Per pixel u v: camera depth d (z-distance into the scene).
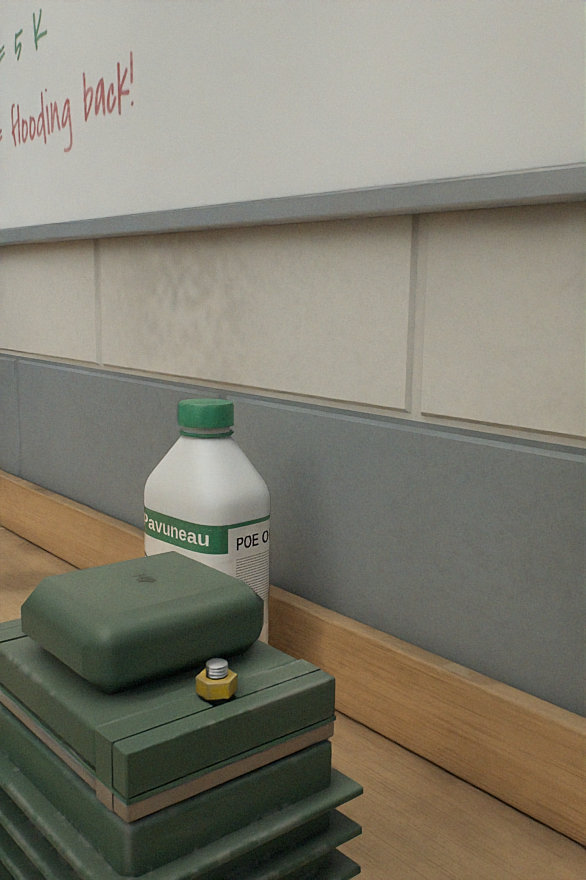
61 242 0.966
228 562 0.590
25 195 0.992
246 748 0.301
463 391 0.552
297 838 0.323
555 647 0.517
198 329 0.774
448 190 0.520
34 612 0.329
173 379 0.821
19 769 0.338
